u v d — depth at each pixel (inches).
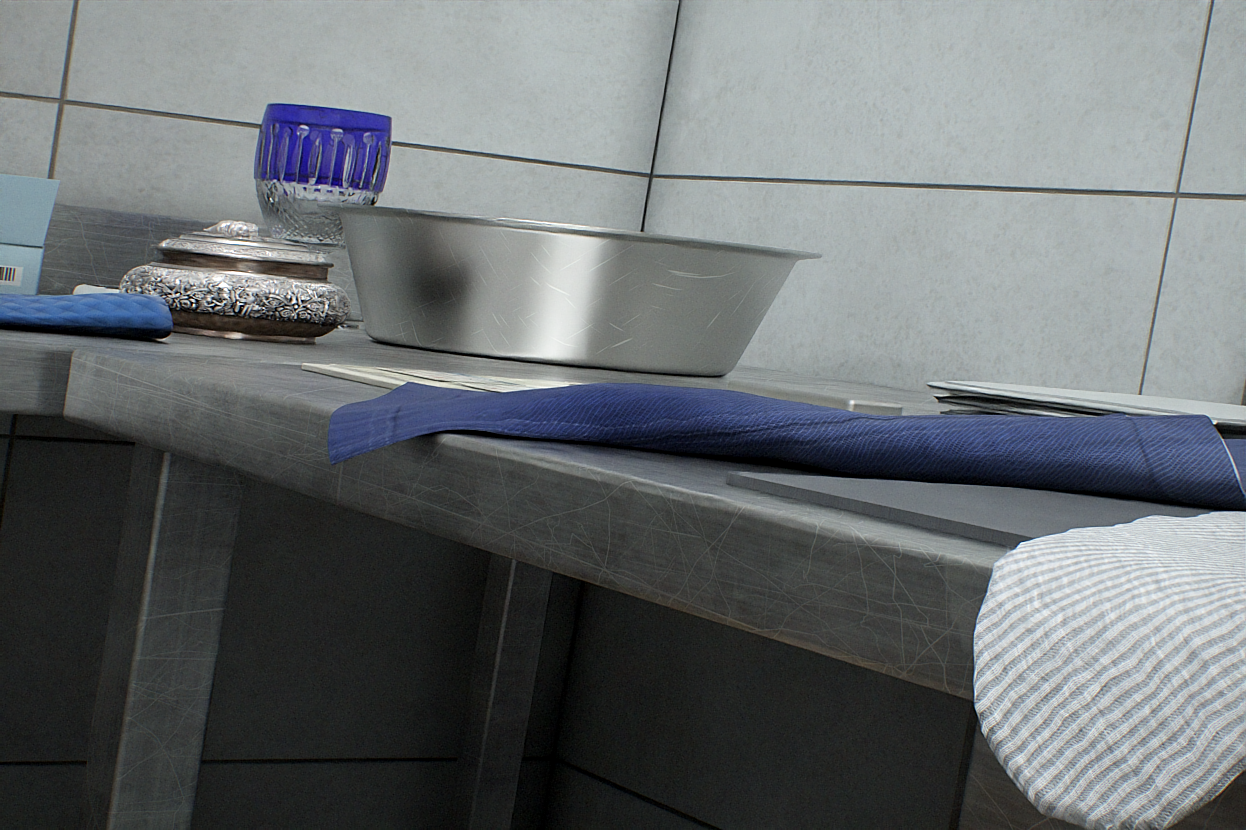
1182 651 19.47
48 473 72.03
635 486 27.17
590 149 79.08
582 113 78.74
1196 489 29.20
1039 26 64.92
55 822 73.76
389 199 75.96
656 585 26.59
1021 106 65.22
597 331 56.03
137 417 39.84
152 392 39.40
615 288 55.62
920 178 68.50
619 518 27.35
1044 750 20.25
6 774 72.80
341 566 77.05
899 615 23.08
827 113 72.48
